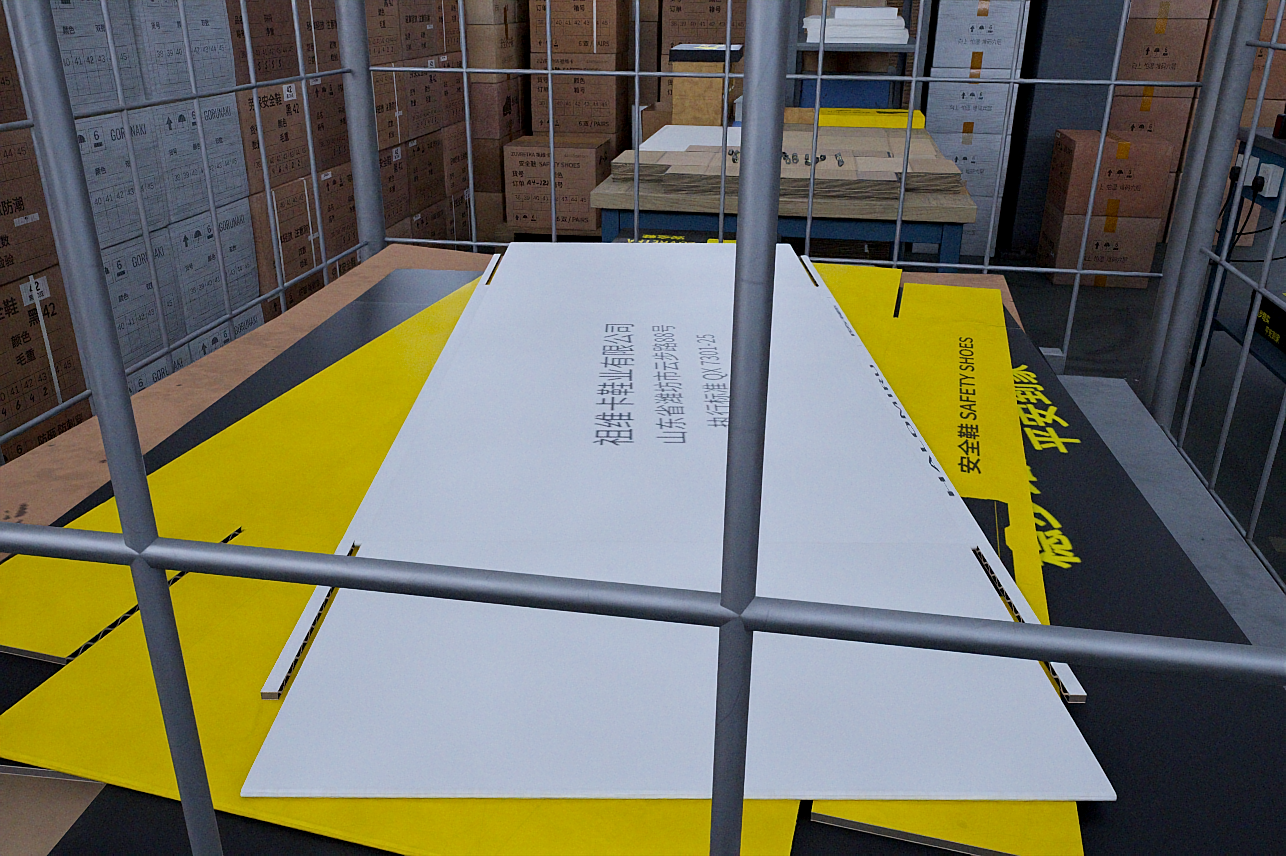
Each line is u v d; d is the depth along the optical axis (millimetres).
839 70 4338
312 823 234
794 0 3415
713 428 437
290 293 3377
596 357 521
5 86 2129
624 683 277
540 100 5178
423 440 424
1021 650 105
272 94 3164
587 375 496
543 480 390
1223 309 4208
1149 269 4456
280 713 265
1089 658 104
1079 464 420
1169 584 336
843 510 369
